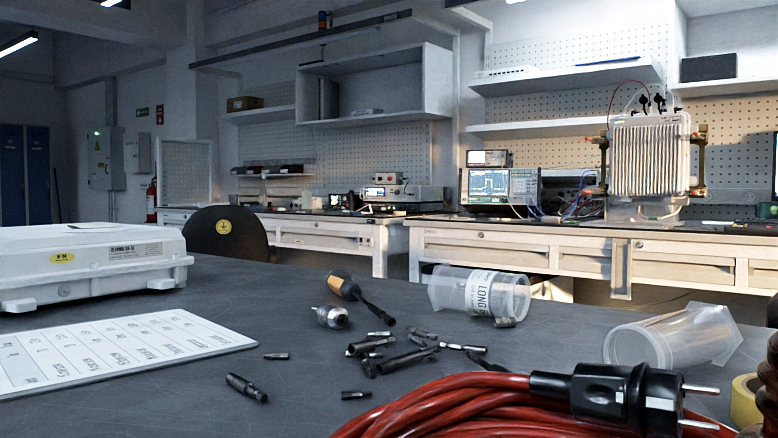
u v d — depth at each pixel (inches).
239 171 187.13
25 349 21.47
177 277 34.90
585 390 12.35
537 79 118.70
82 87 280.48
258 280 38.61
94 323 25.71
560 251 92.99
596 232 88.56
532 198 107.66
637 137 87.15
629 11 116.01
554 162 125.41
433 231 108.90
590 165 120.37
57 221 292.92
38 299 28.54
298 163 177.44
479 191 111.95
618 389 11.96
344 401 16.90
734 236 76.51
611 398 12.01
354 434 11.90
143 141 236.82
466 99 141.55
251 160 192.25
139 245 33.10
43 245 29.21
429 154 146.54
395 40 154.80
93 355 20.82
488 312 27.09
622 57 115.15
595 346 22.62
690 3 98.90
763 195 99.06
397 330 25.27
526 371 19.61
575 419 13.52
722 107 104.14
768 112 99.52
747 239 75.53
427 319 27.35
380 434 11.24
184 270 35.75
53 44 287.67
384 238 118.29
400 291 34.63
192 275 40.69
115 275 31.93
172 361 20.28
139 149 235.87
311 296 33.05
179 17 199.01
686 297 108.38
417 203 131.50
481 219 108.70
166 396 17.20
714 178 105.54
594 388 12.28
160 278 34.30
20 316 27.56
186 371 19.57
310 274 41.27
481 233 102.03
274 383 18.43
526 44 128.31
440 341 23.47
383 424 11.56
